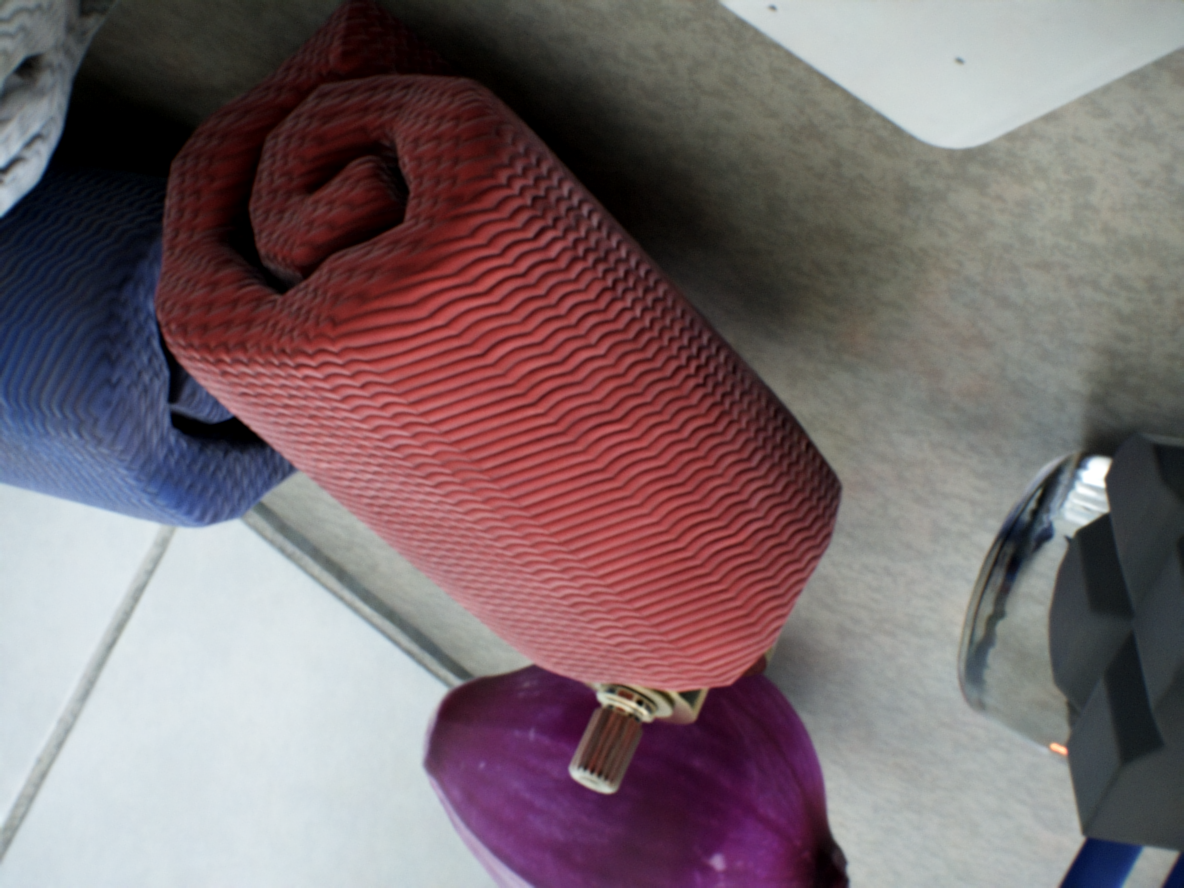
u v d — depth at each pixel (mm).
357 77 322
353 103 316
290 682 568
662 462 323
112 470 370
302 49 330
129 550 533
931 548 412
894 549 420
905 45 261
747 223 340
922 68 264
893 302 342
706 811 462
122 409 359
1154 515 146
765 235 341
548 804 466
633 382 317
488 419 306
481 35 326
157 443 368
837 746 528
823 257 340
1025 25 249
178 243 323
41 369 362
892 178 313
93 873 533
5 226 372
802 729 489
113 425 360
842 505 412
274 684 564
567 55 321
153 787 543
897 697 485
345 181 307
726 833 463
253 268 314
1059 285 319
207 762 553
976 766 501
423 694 598
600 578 327
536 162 304
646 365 318
